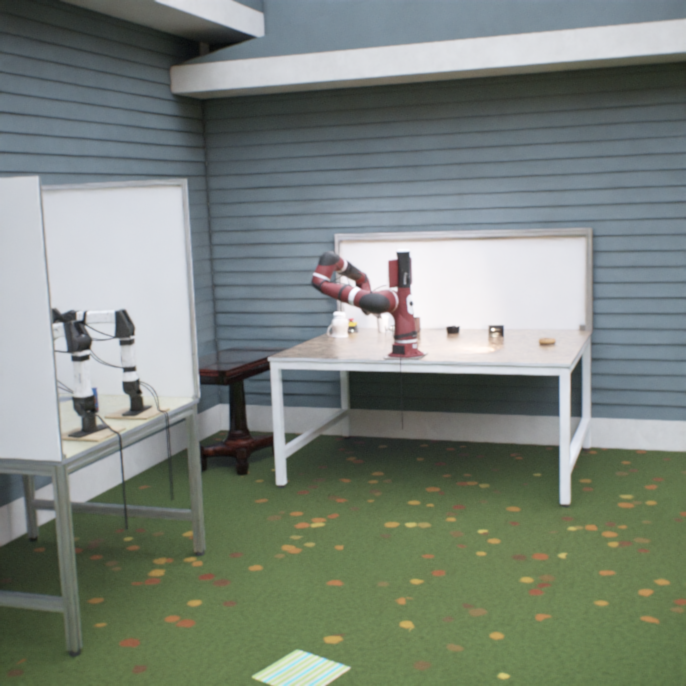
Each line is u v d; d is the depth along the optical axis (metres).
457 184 6.614
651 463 6.139
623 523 5.060
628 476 5.881
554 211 6.429
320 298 7.072
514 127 6.427
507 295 6.574
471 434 6.842
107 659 3.758
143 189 4.674
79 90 5.691
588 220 6.370
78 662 3.743
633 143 6.204
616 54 5.731
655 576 4.356
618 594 4.178
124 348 4.359
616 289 6.373
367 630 3.923
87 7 5.719
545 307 6.501
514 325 6.589
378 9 6.153
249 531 5.158
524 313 6.554
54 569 4.721
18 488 5.209
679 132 6.100
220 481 6.107
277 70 6.435
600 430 6.541
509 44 5.922
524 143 6.421
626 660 3.592
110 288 4.813
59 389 4.996
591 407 6.544
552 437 6.655
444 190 6.646
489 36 5.954
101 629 4.028
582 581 4.331
